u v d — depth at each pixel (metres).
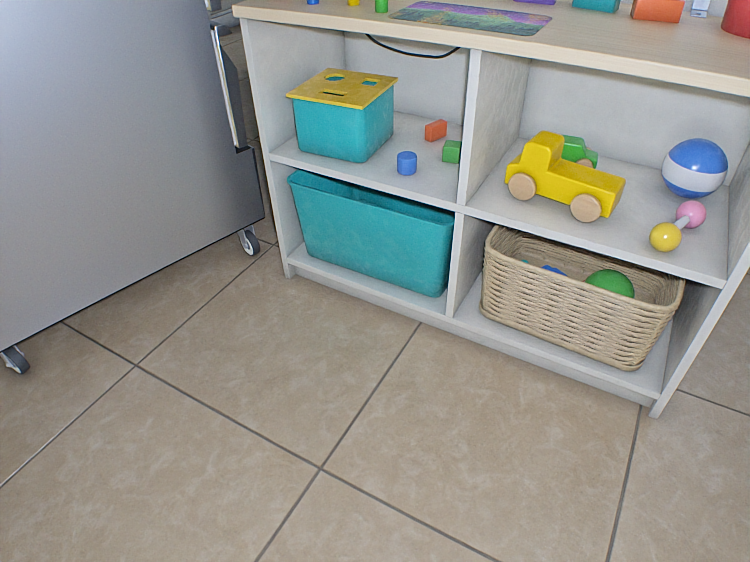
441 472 0.824
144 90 0.896
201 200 1.094
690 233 0.760
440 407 0.920
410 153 0.899
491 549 0.729
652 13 0.696
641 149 0.909
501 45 0.637
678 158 0.789
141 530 0.755
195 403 0.935
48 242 0.898
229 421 0.904
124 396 0.947
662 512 0.760
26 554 0.724
